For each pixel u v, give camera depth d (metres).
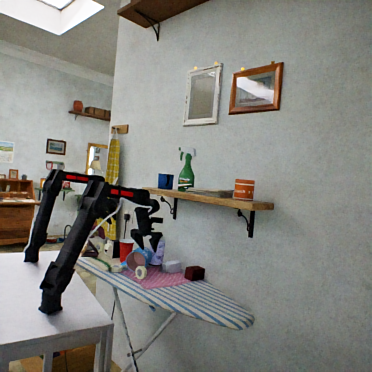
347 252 1.094
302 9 1.262
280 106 1.308
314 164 1.193
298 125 1.247
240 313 1.107
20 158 5.119
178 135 1.742
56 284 0.993
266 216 1.327
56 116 5.476
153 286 1.290
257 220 1.356
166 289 1.272
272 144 1.325
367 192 1.060
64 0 4.049
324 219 1.156
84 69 5.635
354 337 1.065
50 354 1.691
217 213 1.516
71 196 5.777
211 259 1.527
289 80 1.285
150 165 1.906
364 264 1.055
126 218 1.999
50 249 4.911
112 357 2.086
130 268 1.455
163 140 1.832
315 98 1.204
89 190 1.159
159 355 1.757
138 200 1.296
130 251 1.583
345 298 1.091
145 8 1.760
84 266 1.518
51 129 5.433
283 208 1.274
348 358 1.074
